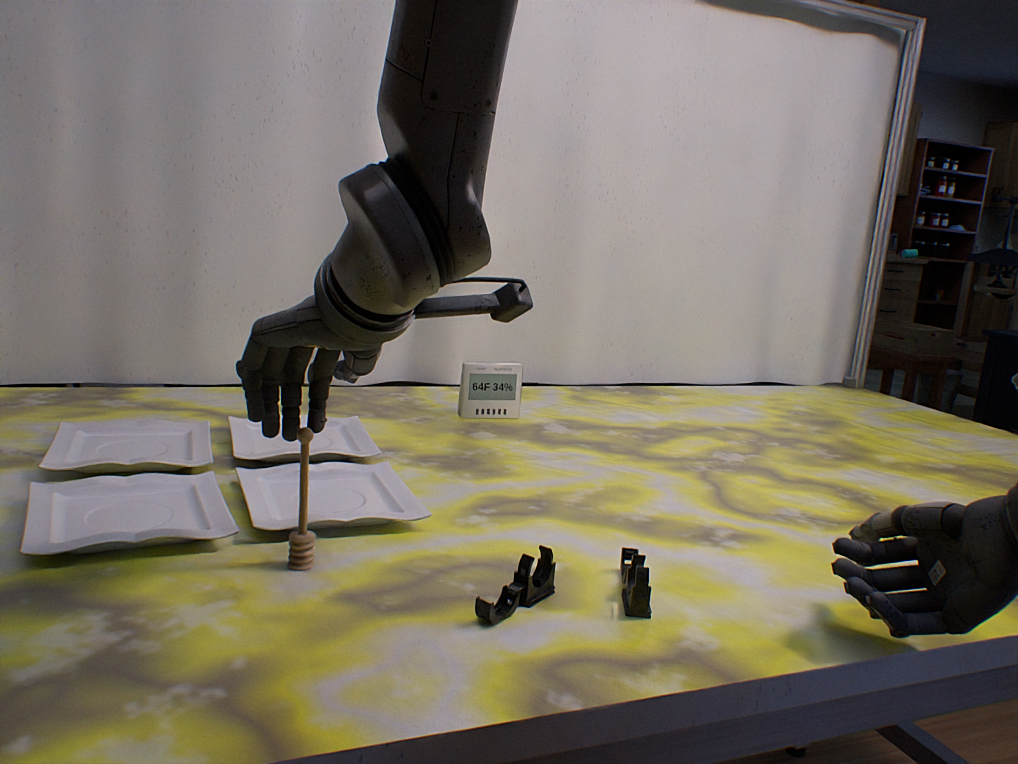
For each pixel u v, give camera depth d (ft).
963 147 23.118
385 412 3.738
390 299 1.603
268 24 3.726
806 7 4.705
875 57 5.030
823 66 4.939
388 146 1.532
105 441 2.919
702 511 2.839
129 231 3.711
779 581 2.334
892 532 2.059
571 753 1.710
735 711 1.818
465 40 1.355
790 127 4.920
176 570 2.077
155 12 3.582
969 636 2.110
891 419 4.539
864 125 5.100
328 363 2.105
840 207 5.128
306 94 3.869
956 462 3.771
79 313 3.713
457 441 3.394
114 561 2.095
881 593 1.924
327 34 3.855
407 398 4.029
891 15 4.875
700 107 4.672
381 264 1.521
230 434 3.214
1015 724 6.387
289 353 2.070
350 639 1.833
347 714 1.571
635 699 1.704
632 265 4.691
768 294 5.140
